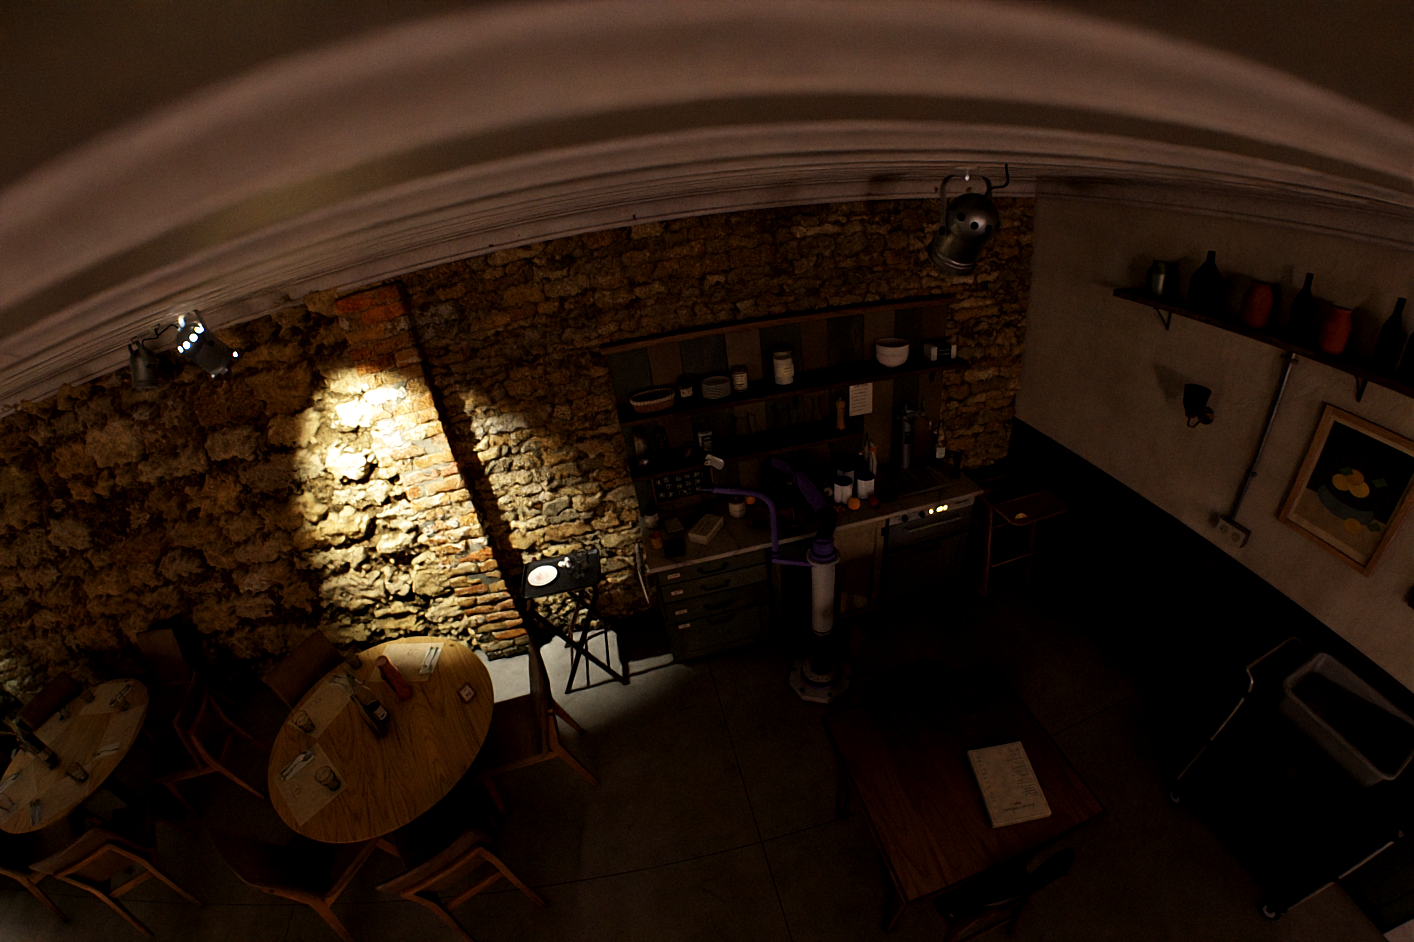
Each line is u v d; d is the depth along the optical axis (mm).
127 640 2890
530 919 1966
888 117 225
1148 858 1744
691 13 109
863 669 3055
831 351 2896
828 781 2461
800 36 124
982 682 1952
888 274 2796
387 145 131
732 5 110
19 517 2214
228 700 3058
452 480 2760
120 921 1683
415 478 2705
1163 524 2355
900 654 3107
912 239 2711
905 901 1304
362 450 2721
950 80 149
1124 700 2482
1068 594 3195
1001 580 3506
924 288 2884
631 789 2550
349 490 2786
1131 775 2107
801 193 2483
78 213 99
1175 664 2344
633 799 2497
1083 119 201
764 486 3118
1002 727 1758
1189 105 159
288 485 2714
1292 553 1649
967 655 3006
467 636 3474
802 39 125
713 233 2525
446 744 2048
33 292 117
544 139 184
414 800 1808
